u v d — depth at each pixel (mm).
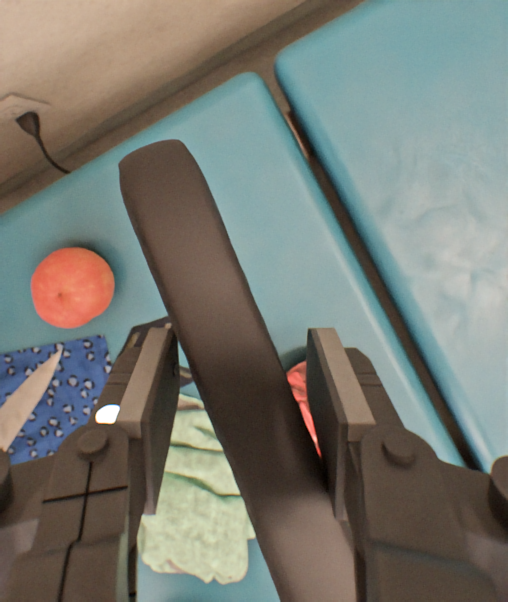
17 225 495
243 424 86
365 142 436
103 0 514
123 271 482
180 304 88
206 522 424
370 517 57
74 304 414
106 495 62
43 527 57
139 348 108
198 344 87
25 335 505
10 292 503
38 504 66
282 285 459
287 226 453
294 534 84
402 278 443
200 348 87
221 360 87
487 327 434
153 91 946
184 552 435
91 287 418
